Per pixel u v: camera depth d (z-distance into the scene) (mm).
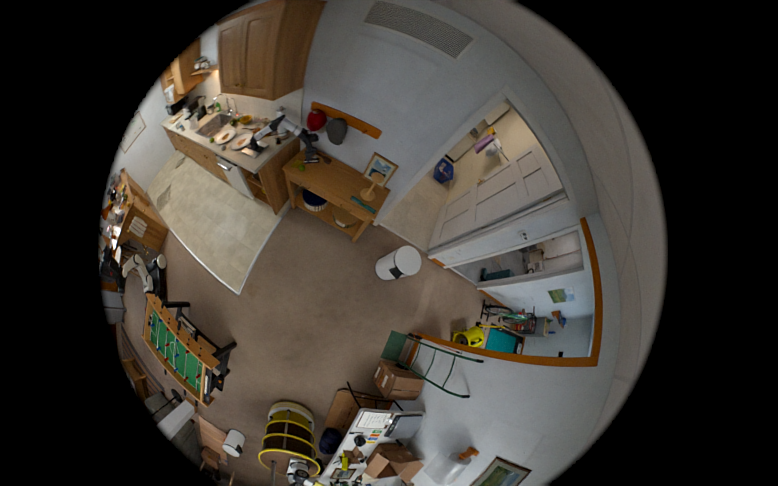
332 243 1964
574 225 751
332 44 383
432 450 704
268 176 1155
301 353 1495
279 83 498
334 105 862
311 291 1733
